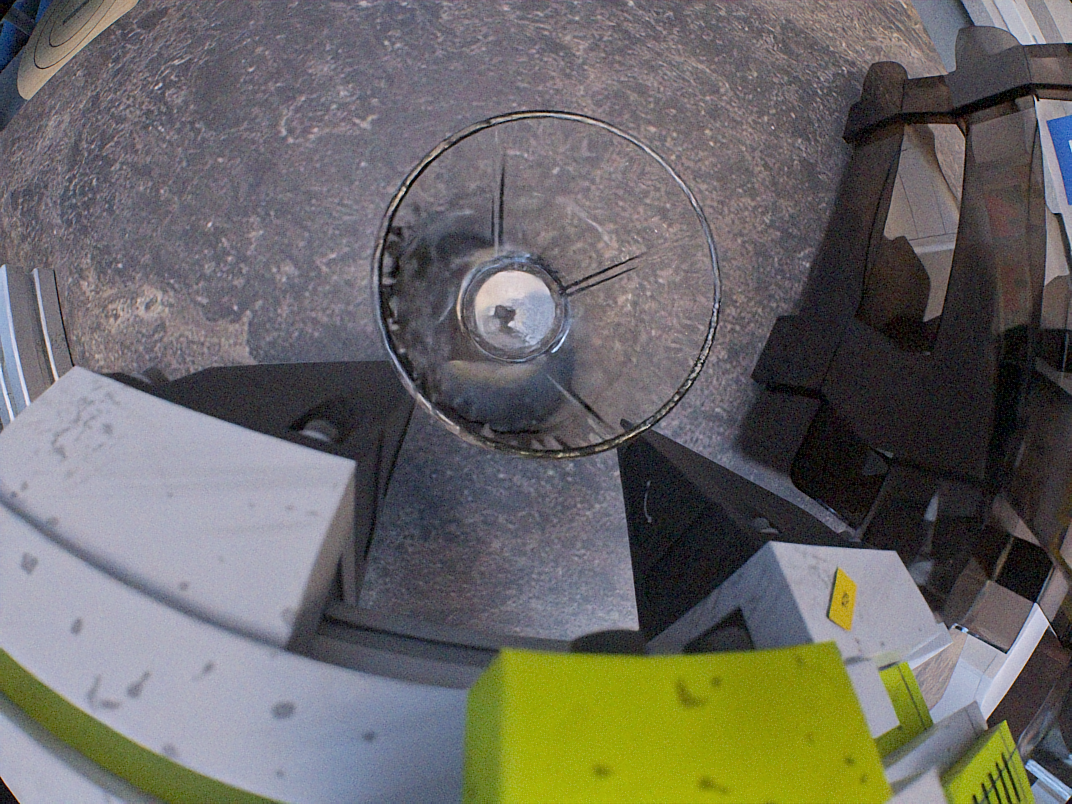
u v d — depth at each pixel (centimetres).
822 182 19.0
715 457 20.0
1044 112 23.3
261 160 14.0
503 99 15.5
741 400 19.8
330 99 14.1
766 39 17.0
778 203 18.6
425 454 17.4
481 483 18.0
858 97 18.7
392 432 6.2
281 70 13.2
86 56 9.2
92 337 13.2
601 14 15.4
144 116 11.8
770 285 19.2
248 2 11.7
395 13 13.7
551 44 15.4
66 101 9.6
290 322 15.5
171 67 11.5
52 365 11.4
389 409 6.0
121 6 22.3
